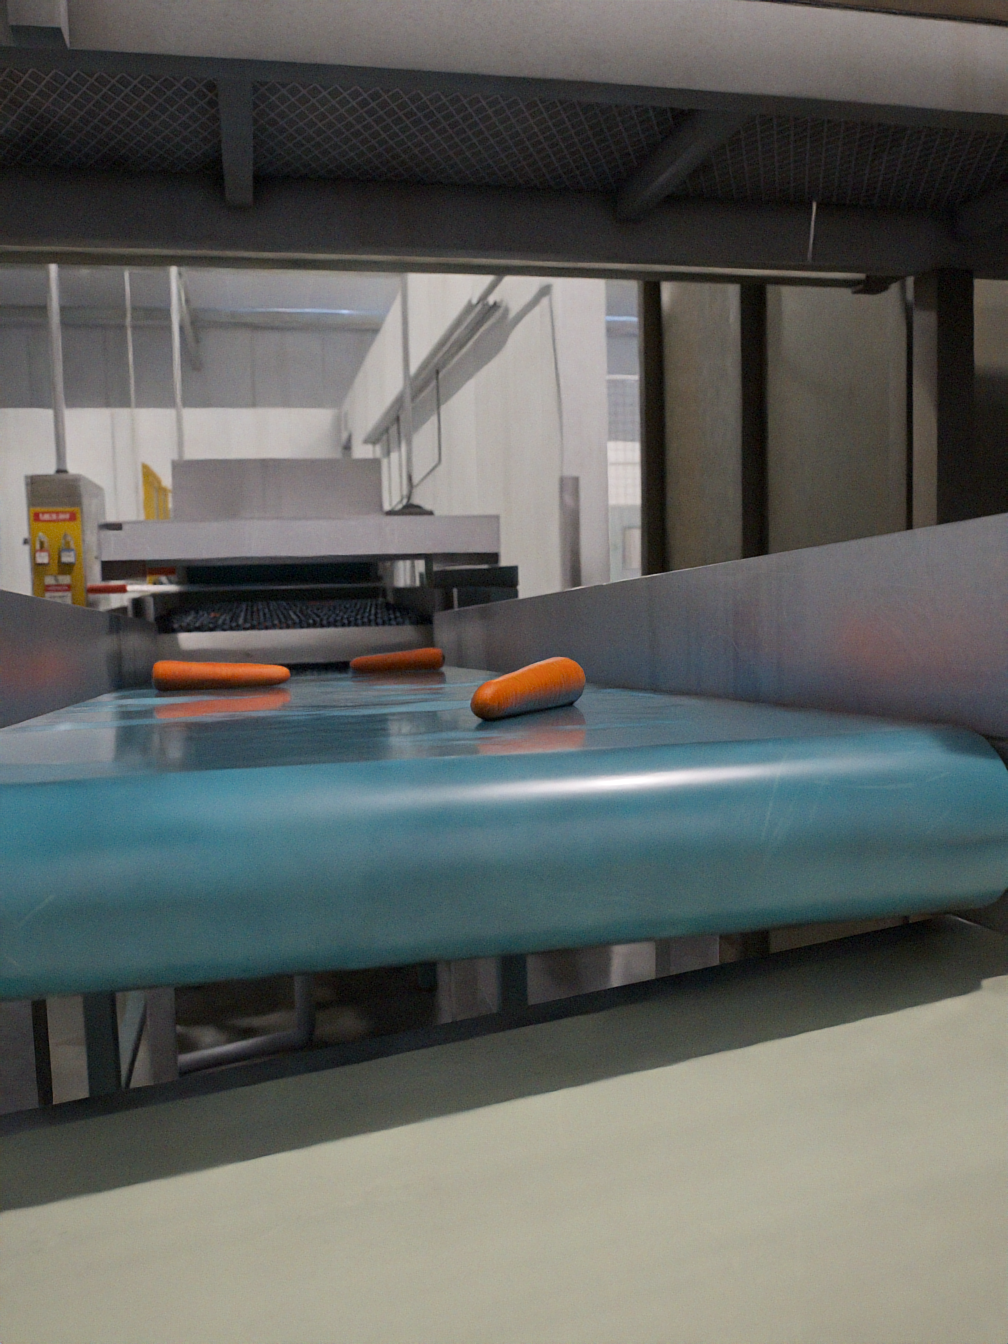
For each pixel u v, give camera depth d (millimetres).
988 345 2225
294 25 1117
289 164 1682
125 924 384
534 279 3822
